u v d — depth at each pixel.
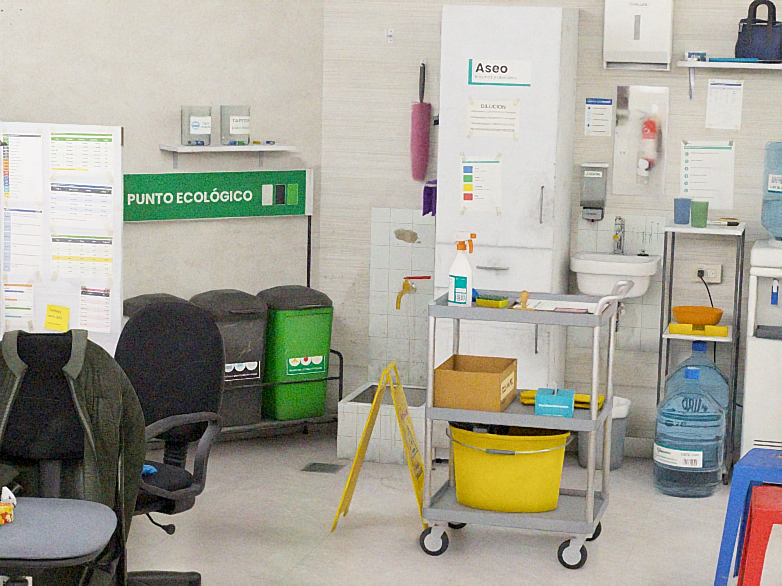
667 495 6.995
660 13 7.255
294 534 6.327
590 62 7.456
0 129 5.671
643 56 7.308
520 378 7.237
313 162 7.775
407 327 7.789
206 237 7.546
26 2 6.989
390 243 7.758
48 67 7.073
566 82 7.205
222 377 5.375
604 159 7.495
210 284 7.586
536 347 7.167
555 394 6.045
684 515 6.709
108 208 5.615
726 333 7.139
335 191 7.798
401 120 7.684
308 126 7.738
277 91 7.634
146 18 7.267
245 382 7.404
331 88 7.741
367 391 7.767
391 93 7.679
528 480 6.085
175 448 5.524
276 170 7.632
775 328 7.154
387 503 6.771
